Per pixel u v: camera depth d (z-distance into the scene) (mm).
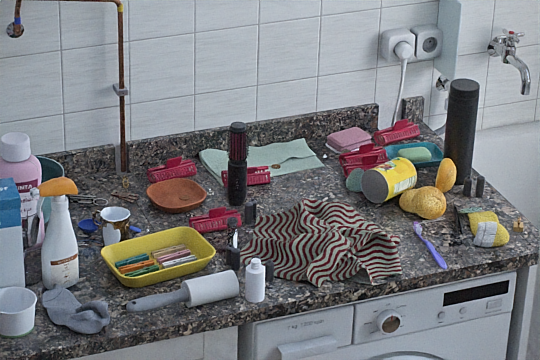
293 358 3013
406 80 3570
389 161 3276
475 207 3247
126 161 3387
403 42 3458
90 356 2823
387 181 3213
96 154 3324
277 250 3046
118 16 3177
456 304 3148
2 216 2756
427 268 3038
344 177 3363
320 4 3384
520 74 3522
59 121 3272
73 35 3190
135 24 3233
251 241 3088
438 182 3272
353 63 3491
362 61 3498
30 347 2762
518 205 3809
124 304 2894
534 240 3145
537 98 3745
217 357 2939
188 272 2981
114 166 3356
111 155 3340
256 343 2996
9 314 2755
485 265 3065
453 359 3225
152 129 3370
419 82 3587
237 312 2881
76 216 3181
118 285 2952
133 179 3329
